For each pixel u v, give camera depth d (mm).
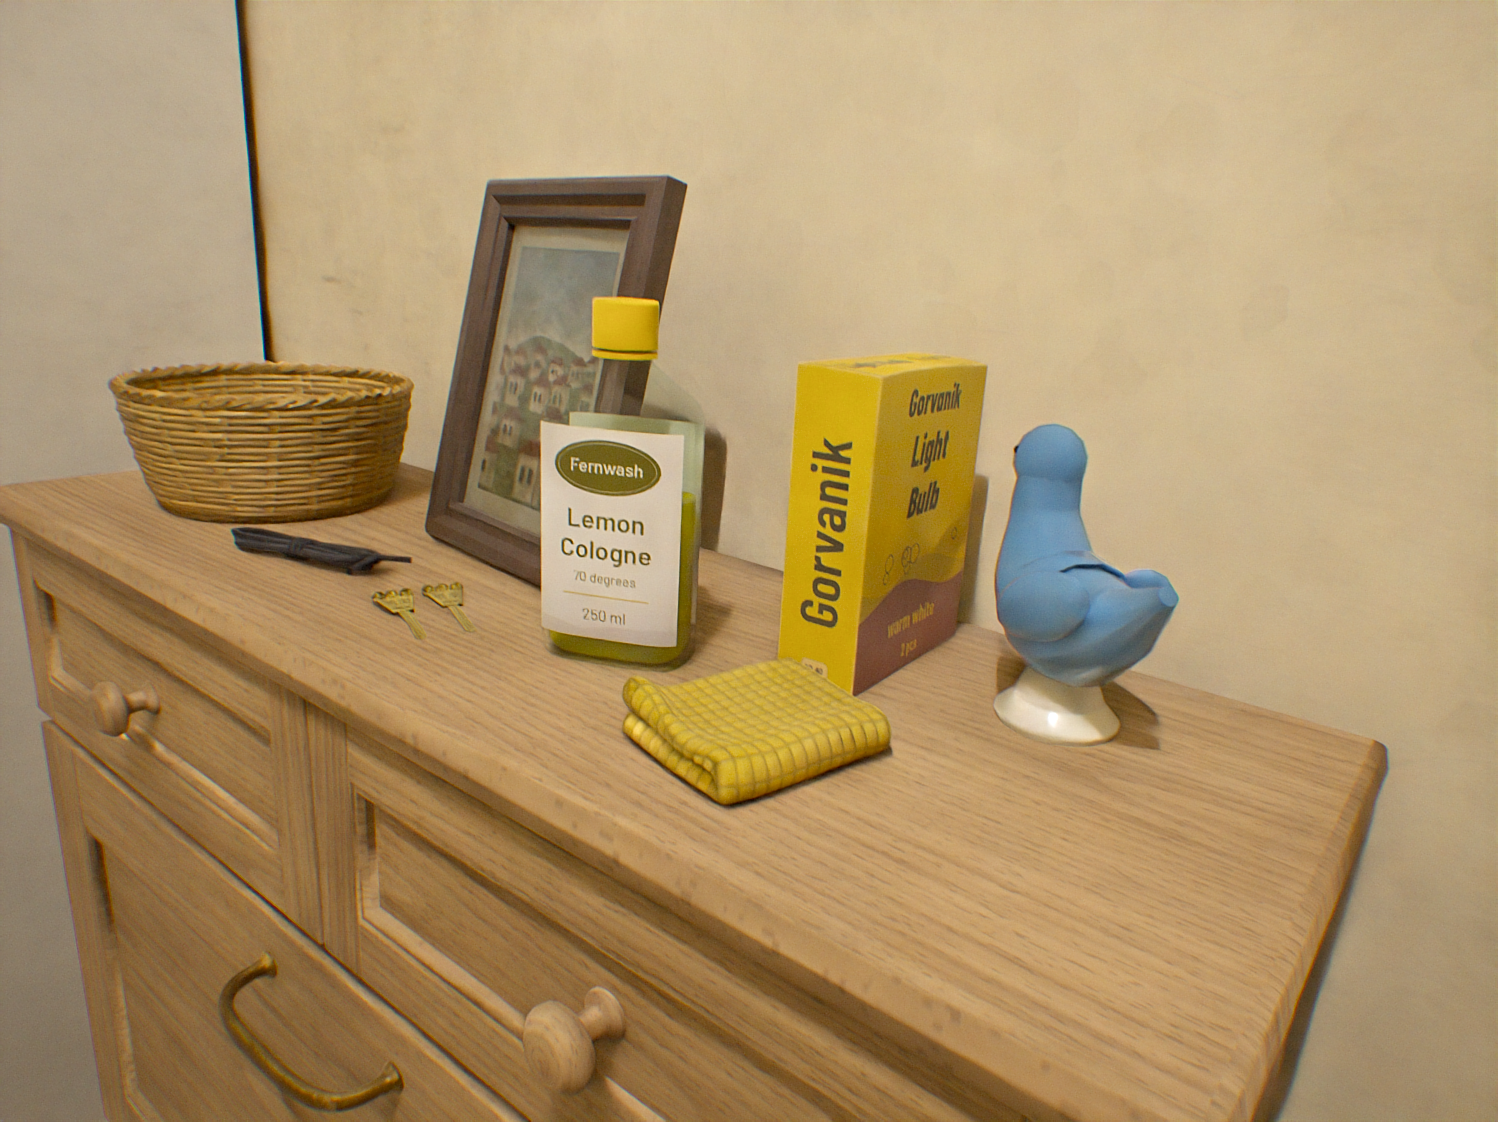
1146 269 488
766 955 314
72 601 686
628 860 346
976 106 525
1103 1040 263
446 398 860
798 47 584
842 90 571
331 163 899
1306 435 459
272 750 532
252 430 642
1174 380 490
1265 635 486
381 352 907
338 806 497
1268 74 441
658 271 530
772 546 667
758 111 609
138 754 663
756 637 527
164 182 900
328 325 954
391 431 718
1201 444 488
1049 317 522
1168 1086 249
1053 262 516
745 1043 345
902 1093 303
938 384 461
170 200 907
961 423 492
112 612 642
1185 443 492
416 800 449
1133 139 481
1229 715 465
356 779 481
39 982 967
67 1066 1006
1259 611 486
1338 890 352
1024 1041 263
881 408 422
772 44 594
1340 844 364
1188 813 377
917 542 483
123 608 629
